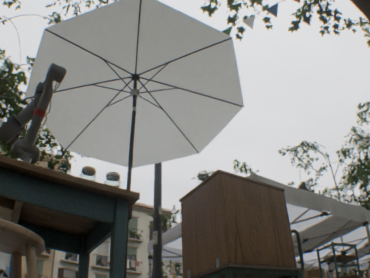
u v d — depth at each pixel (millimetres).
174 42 2573
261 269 1639
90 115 3183
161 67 2921
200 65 2768
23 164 1091
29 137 1240
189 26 2371
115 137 3400
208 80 2887
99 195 1247
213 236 1734
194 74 2876
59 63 2571
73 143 3312
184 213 2086
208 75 2837
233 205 1796
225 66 2695
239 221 1756
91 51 2617
